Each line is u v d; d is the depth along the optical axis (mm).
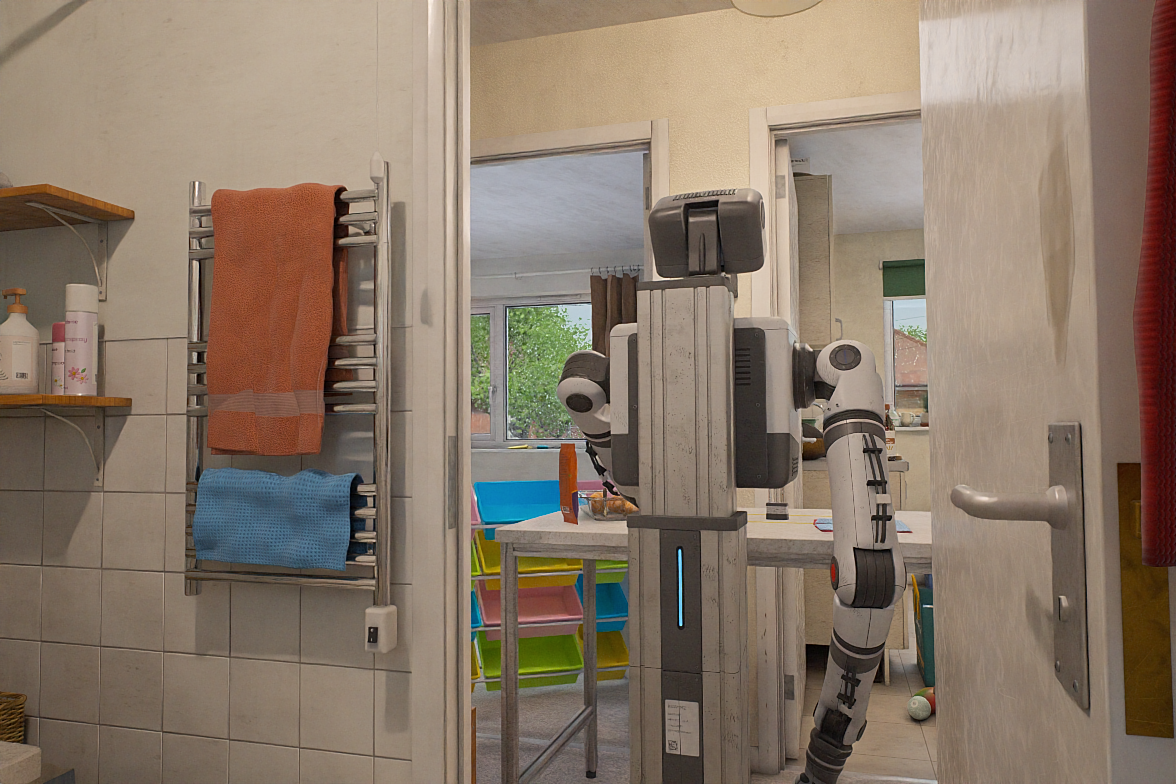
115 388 1709
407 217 1535
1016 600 675
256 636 1593
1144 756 449
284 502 1461
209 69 1673
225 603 1616
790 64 2632
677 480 1230
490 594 3537
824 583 3501
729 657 1181
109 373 1715
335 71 1590
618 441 1375
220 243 1523
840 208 5161
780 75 2640
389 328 1459
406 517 1513
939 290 1110
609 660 3563
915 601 3637
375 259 1457
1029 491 623
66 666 1719
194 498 1549
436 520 1483
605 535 1892
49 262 1771
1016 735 685
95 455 1709
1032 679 625
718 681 1184
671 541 1213
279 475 1491
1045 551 579
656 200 2724
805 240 3574
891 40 2549
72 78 1772
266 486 1469
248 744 1589
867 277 5784
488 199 4903
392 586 1516
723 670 1187
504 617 1971
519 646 3568
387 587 1437
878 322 5753
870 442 1260
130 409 1697
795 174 3633
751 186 2636
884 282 5734
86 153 1754
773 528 1946
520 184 4608
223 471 1513
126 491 1693
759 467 1291
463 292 1545
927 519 2112
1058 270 530
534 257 6484
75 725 1707
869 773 2554
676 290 1240
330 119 1589
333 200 1457
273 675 1580
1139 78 462
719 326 1217
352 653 1534
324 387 1466
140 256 1704
